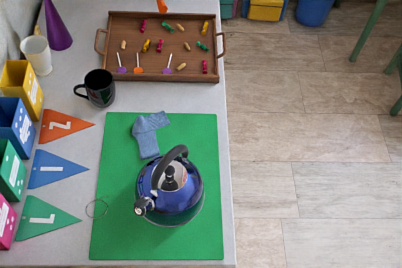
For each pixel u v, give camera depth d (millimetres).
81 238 1128
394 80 2461
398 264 1872
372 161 2153
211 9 1642
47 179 1212
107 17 1587
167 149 1287
